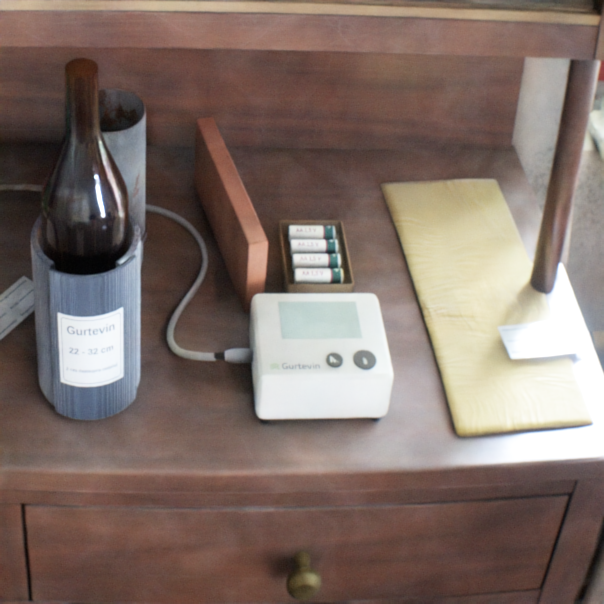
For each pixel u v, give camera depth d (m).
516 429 0.965
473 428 0.968
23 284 1.123
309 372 0.961
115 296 0.937
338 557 1.015
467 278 1.127
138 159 1.081
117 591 1.042
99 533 1.004
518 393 0.999
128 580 1.034
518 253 1.158
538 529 1.000
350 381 0.958
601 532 1.658
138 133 1.068
